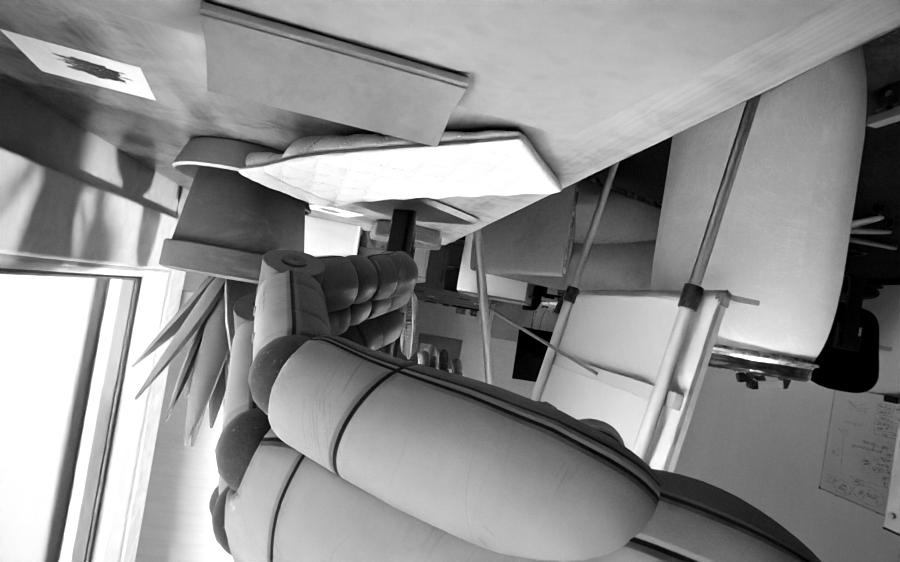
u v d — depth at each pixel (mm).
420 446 83
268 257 124
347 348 94
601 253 2884
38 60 304
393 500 86
